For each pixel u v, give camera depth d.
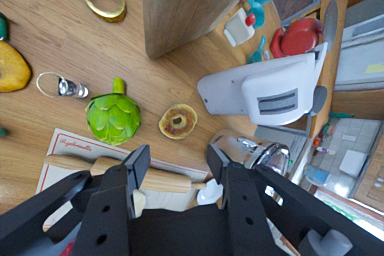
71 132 0.192
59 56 0.157
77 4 0.148
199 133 0.336
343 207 0.996
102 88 0.200
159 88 0.252
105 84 0.201
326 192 1.086
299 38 0.313
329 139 1.245
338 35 0.581
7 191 0.161
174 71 0.257
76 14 0.151
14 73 0.129
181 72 0.265
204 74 0.294
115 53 0.194
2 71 0.123
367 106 0.899
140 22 0.197
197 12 0.141
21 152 0.161
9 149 0.152
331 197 1.084
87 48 0.172
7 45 0.119
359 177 0.864
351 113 1.083
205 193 0.418
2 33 0.117
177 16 0.125
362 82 0.785
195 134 0.330
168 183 0.264
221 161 0.072
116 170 0.051
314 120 0.734
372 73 0.713
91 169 0.180
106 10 0.168
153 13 0.097
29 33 0.132
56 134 0.180
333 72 0.691
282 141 1.300
